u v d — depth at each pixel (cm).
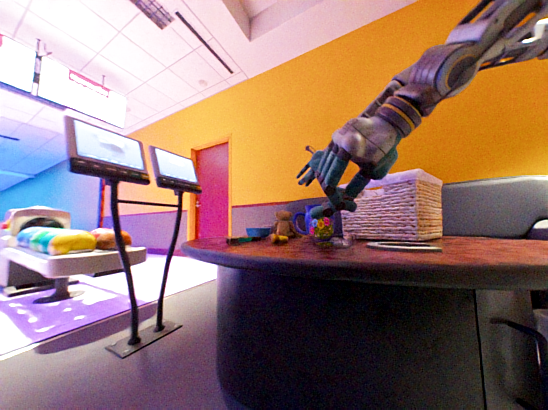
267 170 282.5
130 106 375.9
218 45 252.5
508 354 33.0
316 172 49.0
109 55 264.2
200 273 230.3
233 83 320.1
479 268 23.3
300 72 266.9
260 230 79.7
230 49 258.4
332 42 247.7
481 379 32.5
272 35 240.4
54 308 136.1
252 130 300.4
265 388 50.6
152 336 98.4
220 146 347.1
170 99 357.4
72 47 251.6
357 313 40.6
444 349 33.8
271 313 51.0
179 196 120.0
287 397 47.3
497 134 170.2
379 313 38.6
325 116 245.9
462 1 187.7
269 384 50.1
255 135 297.0
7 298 157.7
